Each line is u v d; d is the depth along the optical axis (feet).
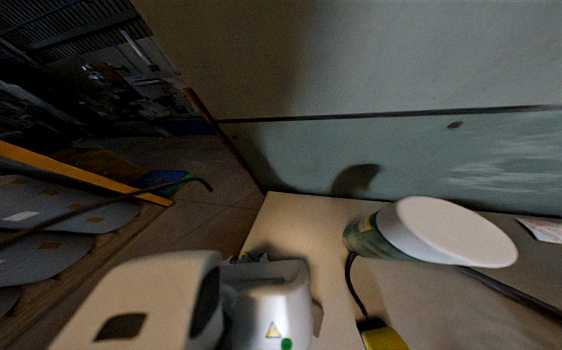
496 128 0.387
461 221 0.278
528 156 0.450
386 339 0.382
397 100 0.366
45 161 2.045
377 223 0.393
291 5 0.252
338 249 0.696
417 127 0.426
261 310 0.309
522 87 0.299
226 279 0.431
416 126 0.424
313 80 0.358
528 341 0.423
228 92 0.430
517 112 0.343
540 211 0.742
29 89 8.184
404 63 0.297
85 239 2.724
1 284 1.965
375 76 0.327
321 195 1.092
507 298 0.501
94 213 2.657
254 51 0.324
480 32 0.243
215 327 0.222
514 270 0.563
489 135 0.409
